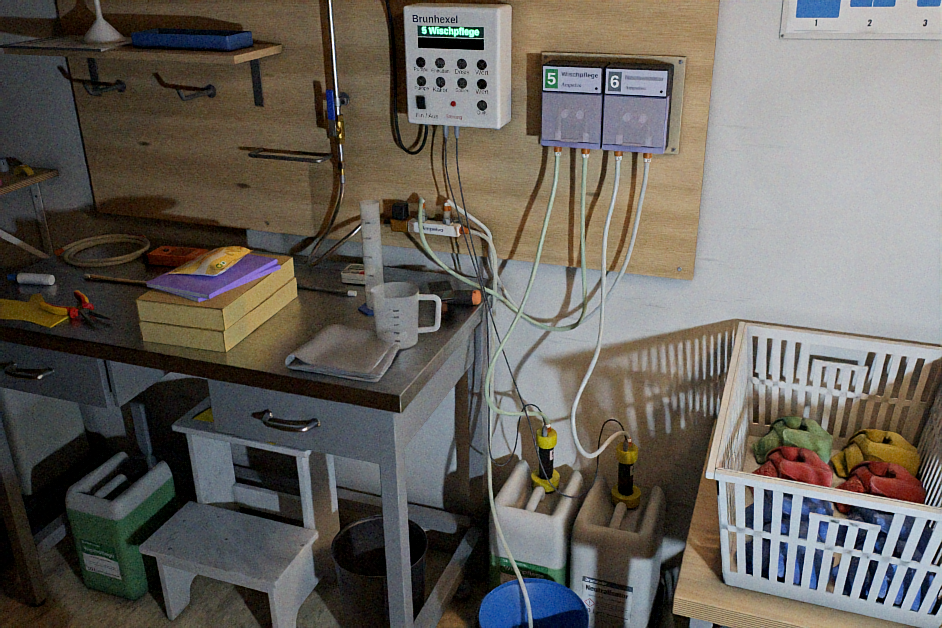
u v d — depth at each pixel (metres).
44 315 2.000
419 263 2.232
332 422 1.768
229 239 2.412
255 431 1.852
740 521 1.487
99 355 1.884
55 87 2.418
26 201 2.621
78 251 2.391
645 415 2.175
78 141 2.464
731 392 1.678
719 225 1.929
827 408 1.937
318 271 2.233
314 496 2.297
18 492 2.275
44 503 2.659
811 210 1.849
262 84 2.169
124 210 2.479
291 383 1.726
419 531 2.261
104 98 2.353
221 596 2.428
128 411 2.821
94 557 2.391
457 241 2.149
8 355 2.032
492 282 2.149
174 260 2.265
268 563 2.172
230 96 2.214
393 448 1.739
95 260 2.276
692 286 2.004
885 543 1.409
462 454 2.419
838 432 1.942
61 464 2.763
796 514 1.440
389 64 2.032
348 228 2.244
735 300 1.982
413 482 2.520
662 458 2.205
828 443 1.831
